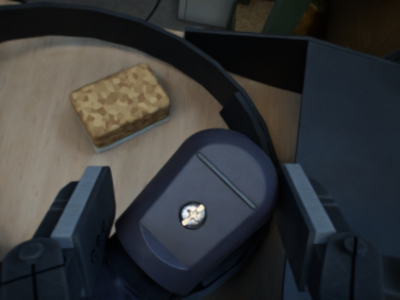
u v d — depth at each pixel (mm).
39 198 199
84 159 210
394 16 665
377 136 185
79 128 216
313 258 90
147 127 218
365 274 75
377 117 189
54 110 218
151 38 212
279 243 211
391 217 171
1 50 226
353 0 824
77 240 87
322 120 181
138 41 219
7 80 220
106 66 234
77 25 207
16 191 198
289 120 241
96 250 102
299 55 211
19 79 221
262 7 1026
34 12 191
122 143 217
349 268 76
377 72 200
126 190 208
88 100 194
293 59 216
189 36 214
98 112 193
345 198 169
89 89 196
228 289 198
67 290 71
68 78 226
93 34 217
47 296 69
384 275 81
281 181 115
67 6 193
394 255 164
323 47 198
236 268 175
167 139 223
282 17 551
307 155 173
